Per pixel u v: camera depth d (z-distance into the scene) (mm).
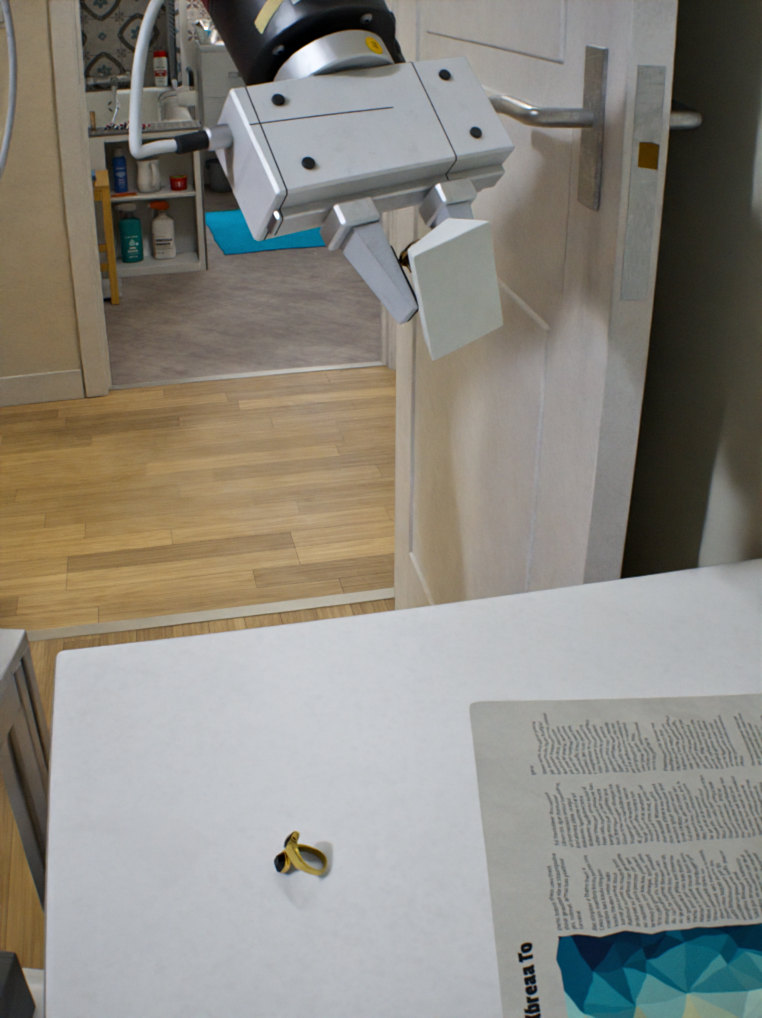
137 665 599
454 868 464
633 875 456
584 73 811
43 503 2395
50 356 2889
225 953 419
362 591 2073
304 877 459
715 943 419
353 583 2099
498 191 1094
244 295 3834
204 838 479
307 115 445
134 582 2097
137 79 430
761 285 892
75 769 519
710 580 680
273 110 439
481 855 471
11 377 2877
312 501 2406
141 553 2198
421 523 1661
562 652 612
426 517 1619
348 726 553
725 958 411
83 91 2612
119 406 2906
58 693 575
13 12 2434
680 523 1100
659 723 552
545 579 1062
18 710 854
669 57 742
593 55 788
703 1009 388
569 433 955
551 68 914
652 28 729
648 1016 387
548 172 937
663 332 1090
